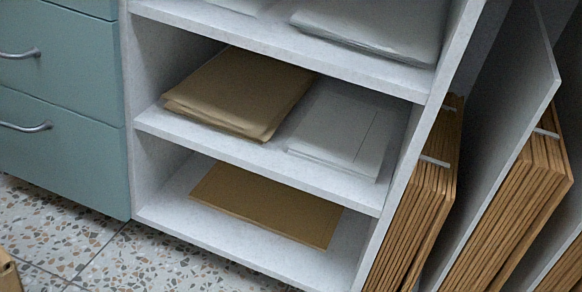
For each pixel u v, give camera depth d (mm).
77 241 995
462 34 540
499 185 648
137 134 849
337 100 946
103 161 868
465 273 762
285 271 900
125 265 967
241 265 1014
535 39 707
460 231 746
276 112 859
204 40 982
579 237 653
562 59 954
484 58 1114
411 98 609
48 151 912
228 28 662
